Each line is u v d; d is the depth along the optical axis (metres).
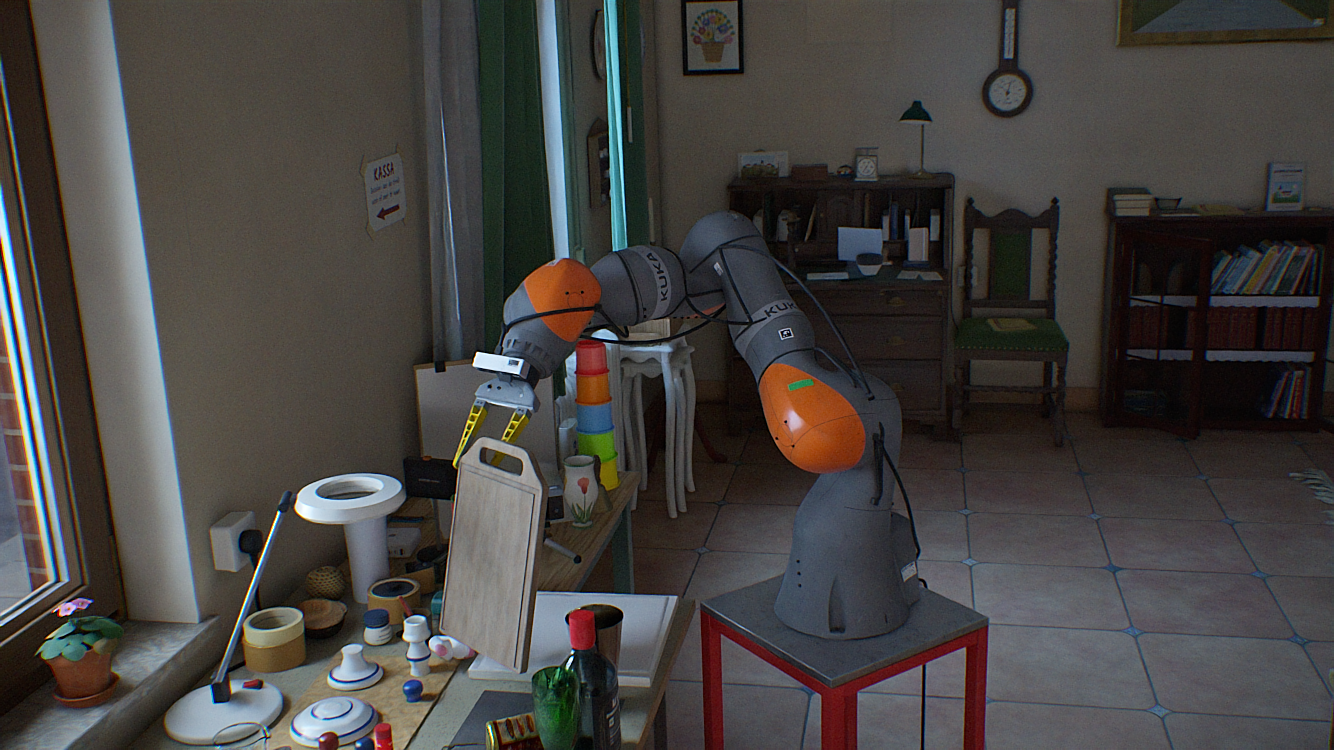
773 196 5.720
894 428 2.214
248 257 2.295
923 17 5.481
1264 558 4.226
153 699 2.032
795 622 2.265
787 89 5.667
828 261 5.439
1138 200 5.300
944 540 4.459
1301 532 4.419
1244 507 4.652
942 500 4.820
